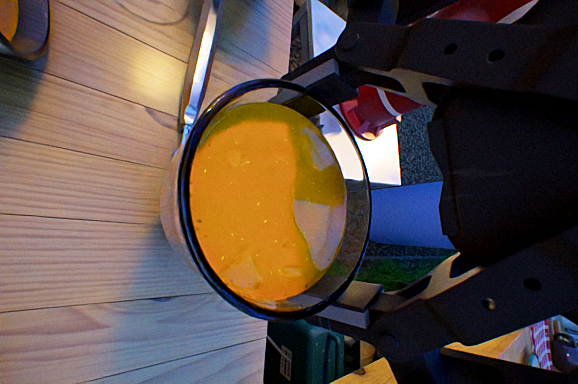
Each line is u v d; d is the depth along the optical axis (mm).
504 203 51
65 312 123
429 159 2753
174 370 151
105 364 130
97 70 143
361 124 554
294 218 88
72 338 123
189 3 185
